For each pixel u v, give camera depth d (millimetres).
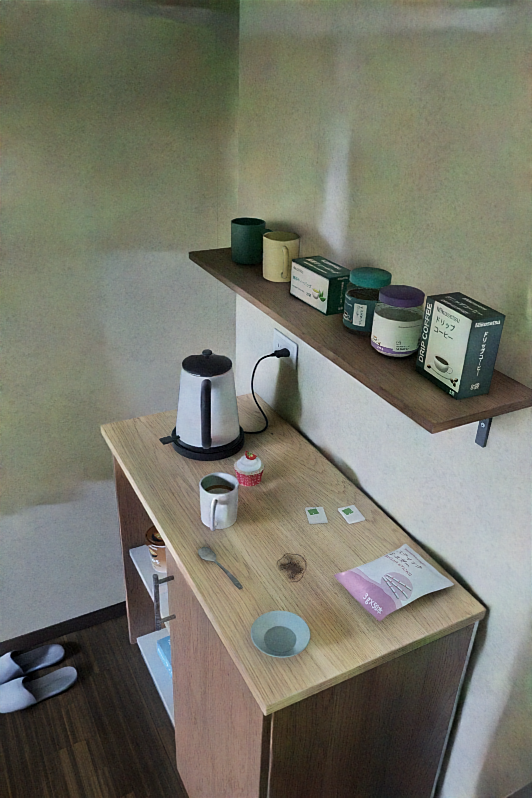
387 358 1095
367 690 1146
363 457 1483
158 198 1684
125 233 1684
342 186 1349
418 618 1170
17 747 1836
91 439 1904
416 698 1242
